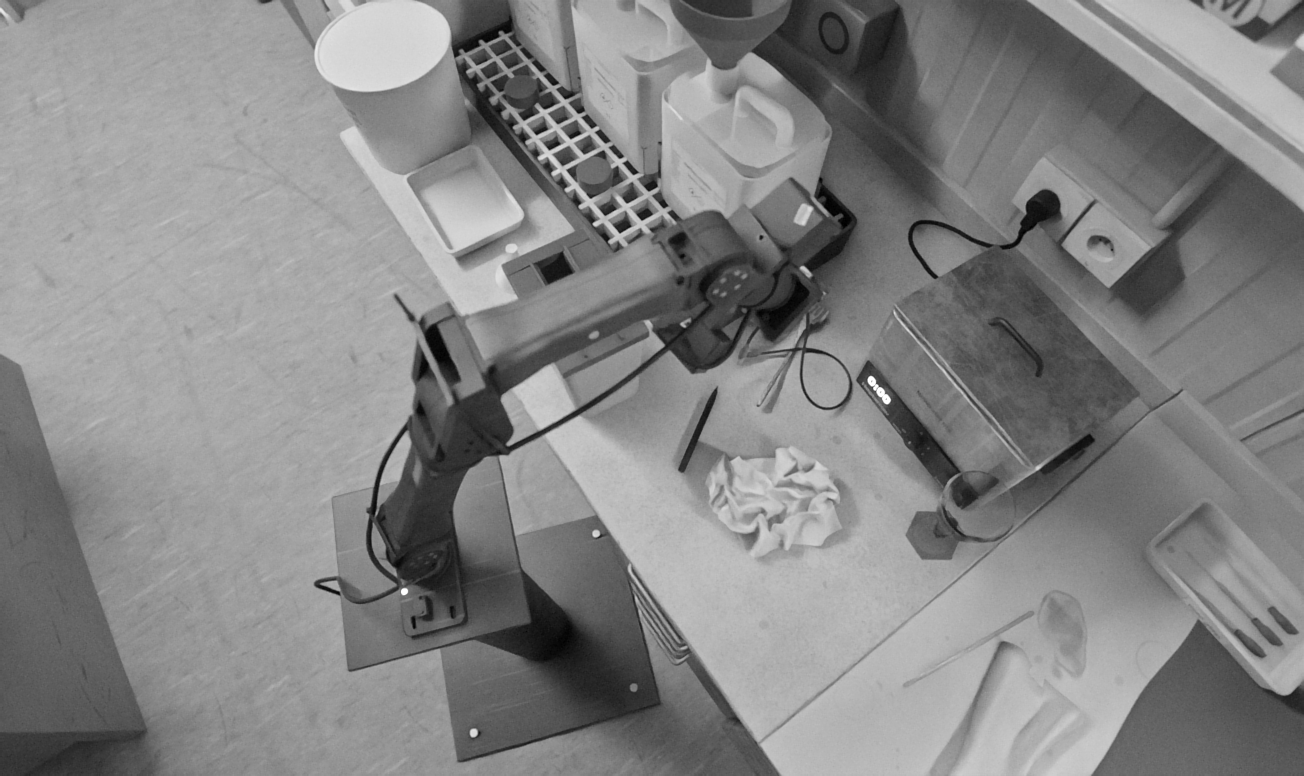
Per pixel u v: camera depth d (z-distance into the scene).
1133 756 0.822
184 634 1.724
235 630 1.730
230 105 2.490
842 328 1.074
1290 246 0.750
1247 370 0.872
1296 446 0.867
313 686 1.677
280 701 1.662
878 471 0.978
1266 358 0.842
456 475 0.678
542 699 1.658
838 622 0.892
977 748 0.813
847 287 1.105
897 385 0.923
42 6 2.743
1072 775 0.816
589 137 1.150
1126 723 0.838
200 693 1.666
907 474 0.976
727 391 1.029
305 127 2.441
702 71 0.936
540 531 1.830
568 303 0.571
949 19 0.965
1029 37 0.880
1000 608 0.899
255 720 1.643
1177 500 0.959
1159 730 0.834
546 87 1.197
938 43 1.003
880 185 1.191
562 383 0.970
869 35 1.032
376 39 1.060
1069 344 0.819
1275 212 0.745
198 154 2.392
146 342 2.077
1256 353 0.850
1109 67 0.815
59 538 1.748
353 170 2.357
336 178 2.342
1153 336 0.966
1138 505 0.956
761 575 0.917
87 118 2.471
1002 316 0.835
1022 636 0.884
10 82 2.557
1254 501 0.943
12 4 2.667
